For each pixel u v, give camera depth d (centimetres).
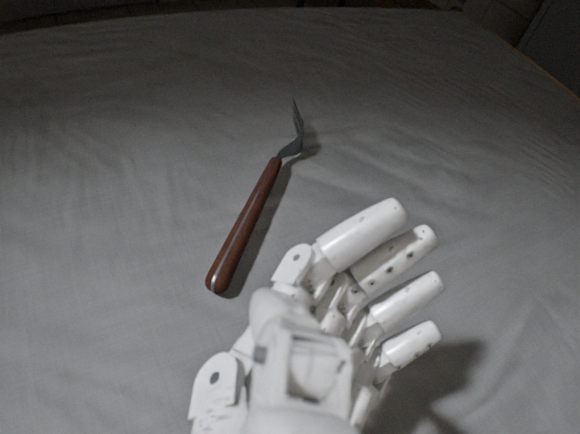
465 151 36.3
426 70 46.2
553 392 21.7
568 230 32.1
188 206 25.6
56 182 24.7
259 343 6.7
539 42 87.2
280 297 7.9
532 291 26.7
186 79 35.0
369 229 11.4
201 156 28.9
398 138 35.3
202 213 25.5
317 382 5.8
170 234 24.0
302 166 30.3
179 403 17.9
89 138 27.9
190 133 30.3
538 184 35.6
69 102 30.1
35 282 20.1
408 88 42.0
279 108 34.6
